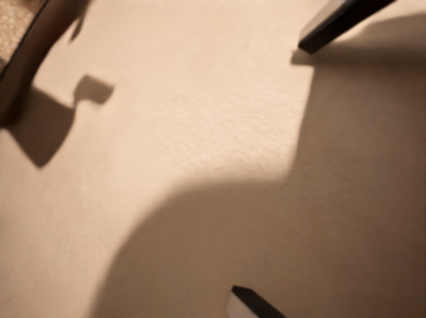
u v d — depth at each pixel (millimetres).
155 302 98
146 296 101
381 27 87
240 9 128
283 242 81
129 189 127
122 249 116
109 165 142
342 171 79
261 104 103
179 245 101
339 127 84
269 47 110
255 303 64
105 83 175
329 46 95
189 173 110
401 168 71
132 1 195
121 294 108
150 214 114
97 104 171
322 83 92
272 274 80
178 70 138
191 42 140
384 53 84
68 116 188
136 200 122
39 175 181
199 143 113
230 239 91
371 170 75
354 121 82
